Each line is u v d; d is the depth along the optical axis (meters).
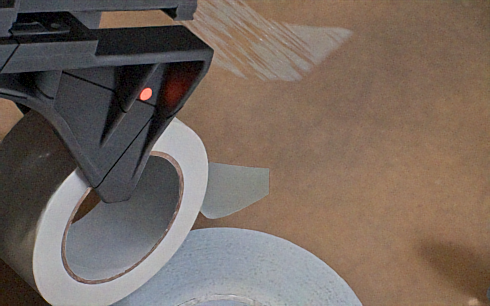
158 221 0.553
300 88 0.726
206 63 0.465
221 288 0.617
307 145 0.709
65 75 0.451
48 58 0.419
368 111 0.719
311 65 0.734
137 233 0.556
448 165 0.704
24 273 0.511
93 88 0.463
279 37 0.742
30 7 0.414
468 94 0.725
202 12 0.750
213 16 0.749
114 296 0.549
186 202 0.550
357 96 0.724
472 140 0.711
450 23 0.747
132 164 0.500
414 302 0.666
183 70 0.474
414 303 0.666
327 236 0.683
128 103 0.466
